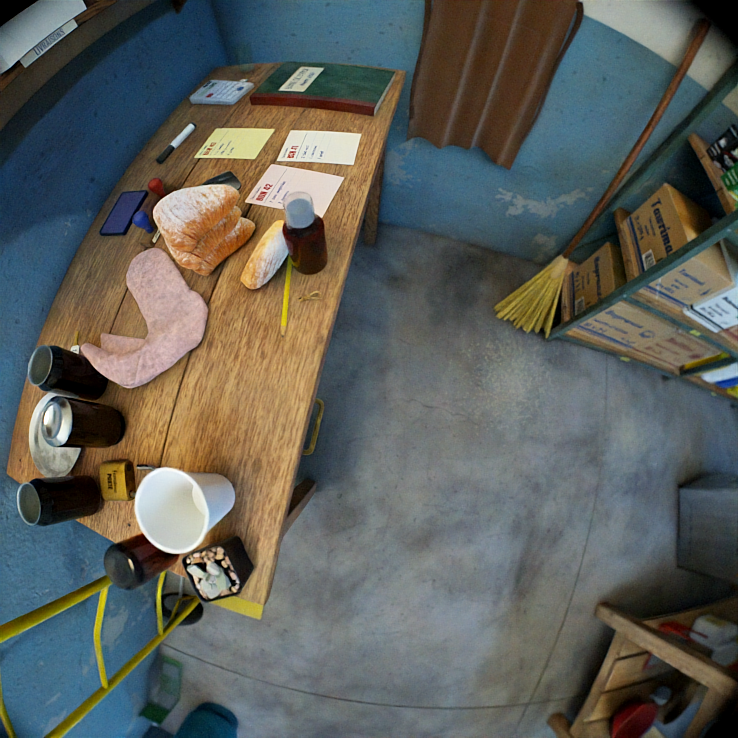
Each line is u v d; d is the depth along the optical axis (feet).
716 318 2.114
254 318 1.380
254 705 2.915
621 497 3.537
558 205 3.074
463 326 4.083
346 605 3.319
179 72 1.637
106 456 1.238
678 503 3.455
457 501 3.601
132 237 1.504
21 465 1.210
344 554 3.470
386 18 1.564
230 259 1.450
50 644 1.321
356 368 3.959
